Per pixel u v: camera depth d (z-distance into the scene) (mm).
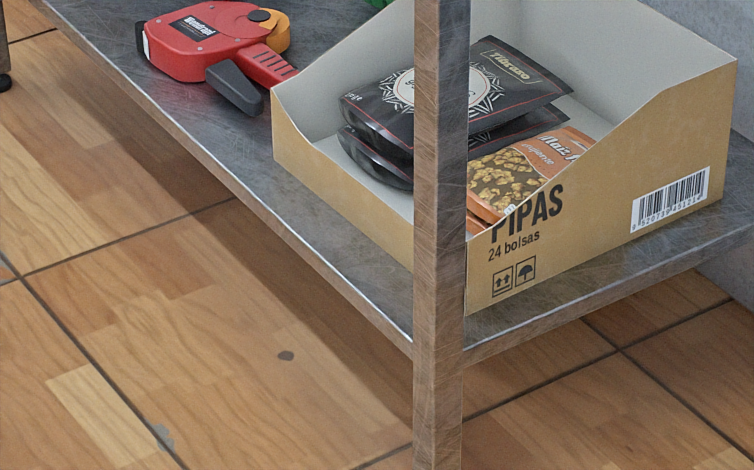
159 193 2272
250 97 1965
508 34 2039
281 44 2071
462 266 1639
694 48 1826
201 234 2208
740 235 1835
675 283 2129
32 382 2007
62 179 2297
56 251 2185
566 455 1912
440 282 1634
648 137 1761
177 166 2316
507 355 2034
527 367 2019
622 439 1930
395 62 1962
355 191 1815
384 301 1748
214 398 1984
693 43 1824
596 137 1952
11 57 2516
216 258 2172
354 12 2157
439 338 1667
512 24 2035
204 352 2042
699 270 2139
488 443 1927
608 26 1920
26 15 2601
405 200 1869
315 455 1915
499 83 1901
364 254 1804
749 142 1946
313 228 1837
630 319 2080
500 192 1780
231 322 2081
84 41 2118
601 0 1915
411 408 1969
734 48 1968
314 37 2115
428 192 1588
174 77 2042
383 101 1876
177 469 1902
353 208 1830
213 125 1978
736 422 1949
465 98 1546
